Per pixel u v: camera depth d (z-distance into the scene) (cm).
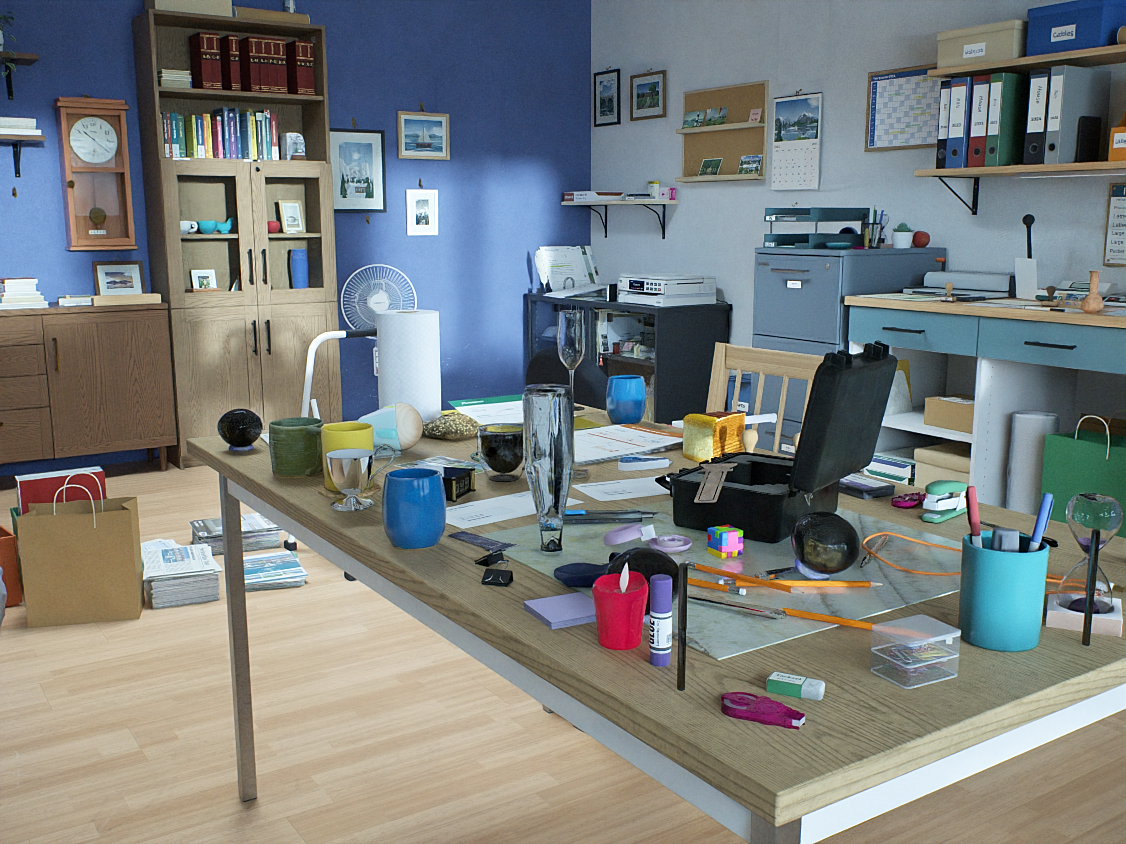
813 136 502.8
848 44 483.3
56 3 486.1
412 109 585.6
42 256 498.9
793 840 90.1
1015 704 96.8
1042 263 417.4
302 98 521.5
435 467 170.8
